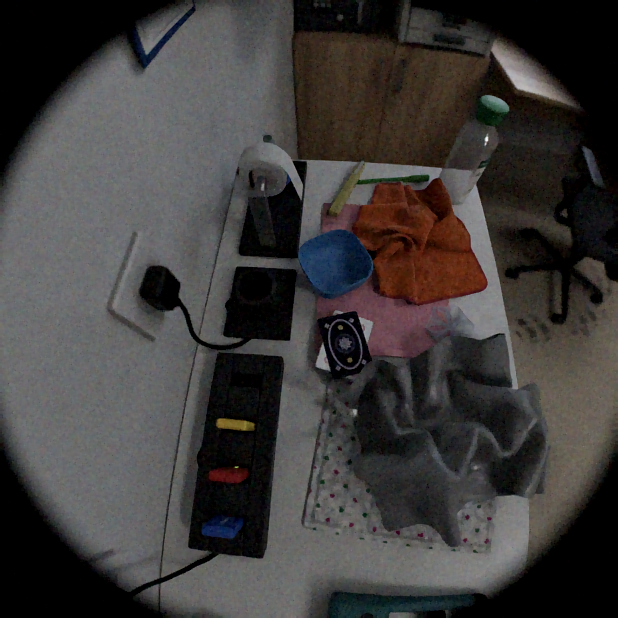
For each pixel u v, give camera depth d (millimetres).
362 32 1133
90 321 225
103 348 242
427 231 454
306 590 316
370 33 1137
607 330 1345
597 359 1289
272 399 374
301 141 1575
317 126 1484
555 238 1568
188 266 401
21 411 159
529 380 1263
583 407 1204
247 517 322
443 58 1109
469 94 1240
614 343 1317
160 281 277
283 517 350
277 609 307
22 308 161
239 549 308
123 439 271
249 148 398
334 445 379
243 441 355
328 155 1650
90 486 221
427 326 439
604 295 1424
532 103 1452
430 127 1428
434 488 285
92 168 211
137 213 278
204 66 381
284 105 1080
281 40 904
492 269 482
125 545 261
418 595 309
